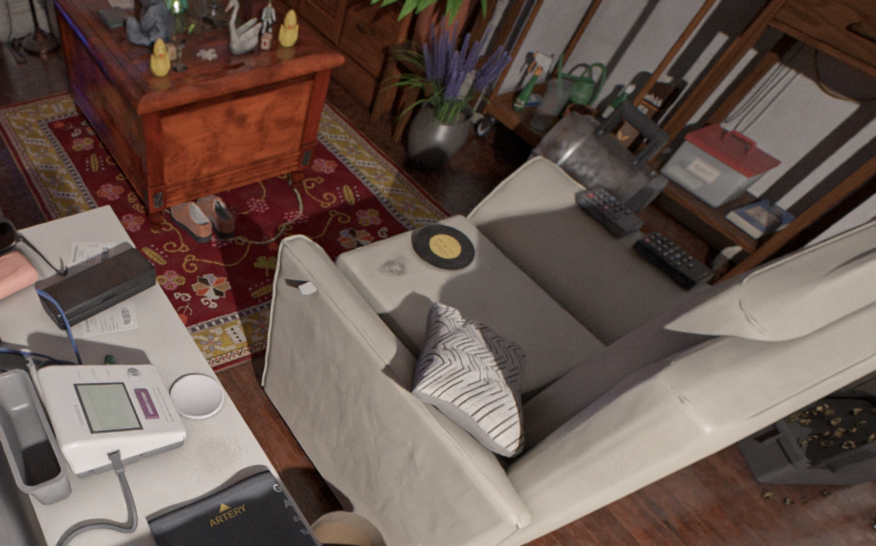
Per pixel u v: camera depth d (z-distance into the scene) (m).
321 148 2.186
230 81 1.550
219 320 1.730
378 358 0.910
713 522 1.418
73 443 0.451
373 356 0.920
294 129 1.815
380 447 1.033
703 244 1.944
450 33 1.895
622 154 1.615
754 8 1.620
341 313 0.958
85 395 0.483
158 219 1.880
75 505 0.509
